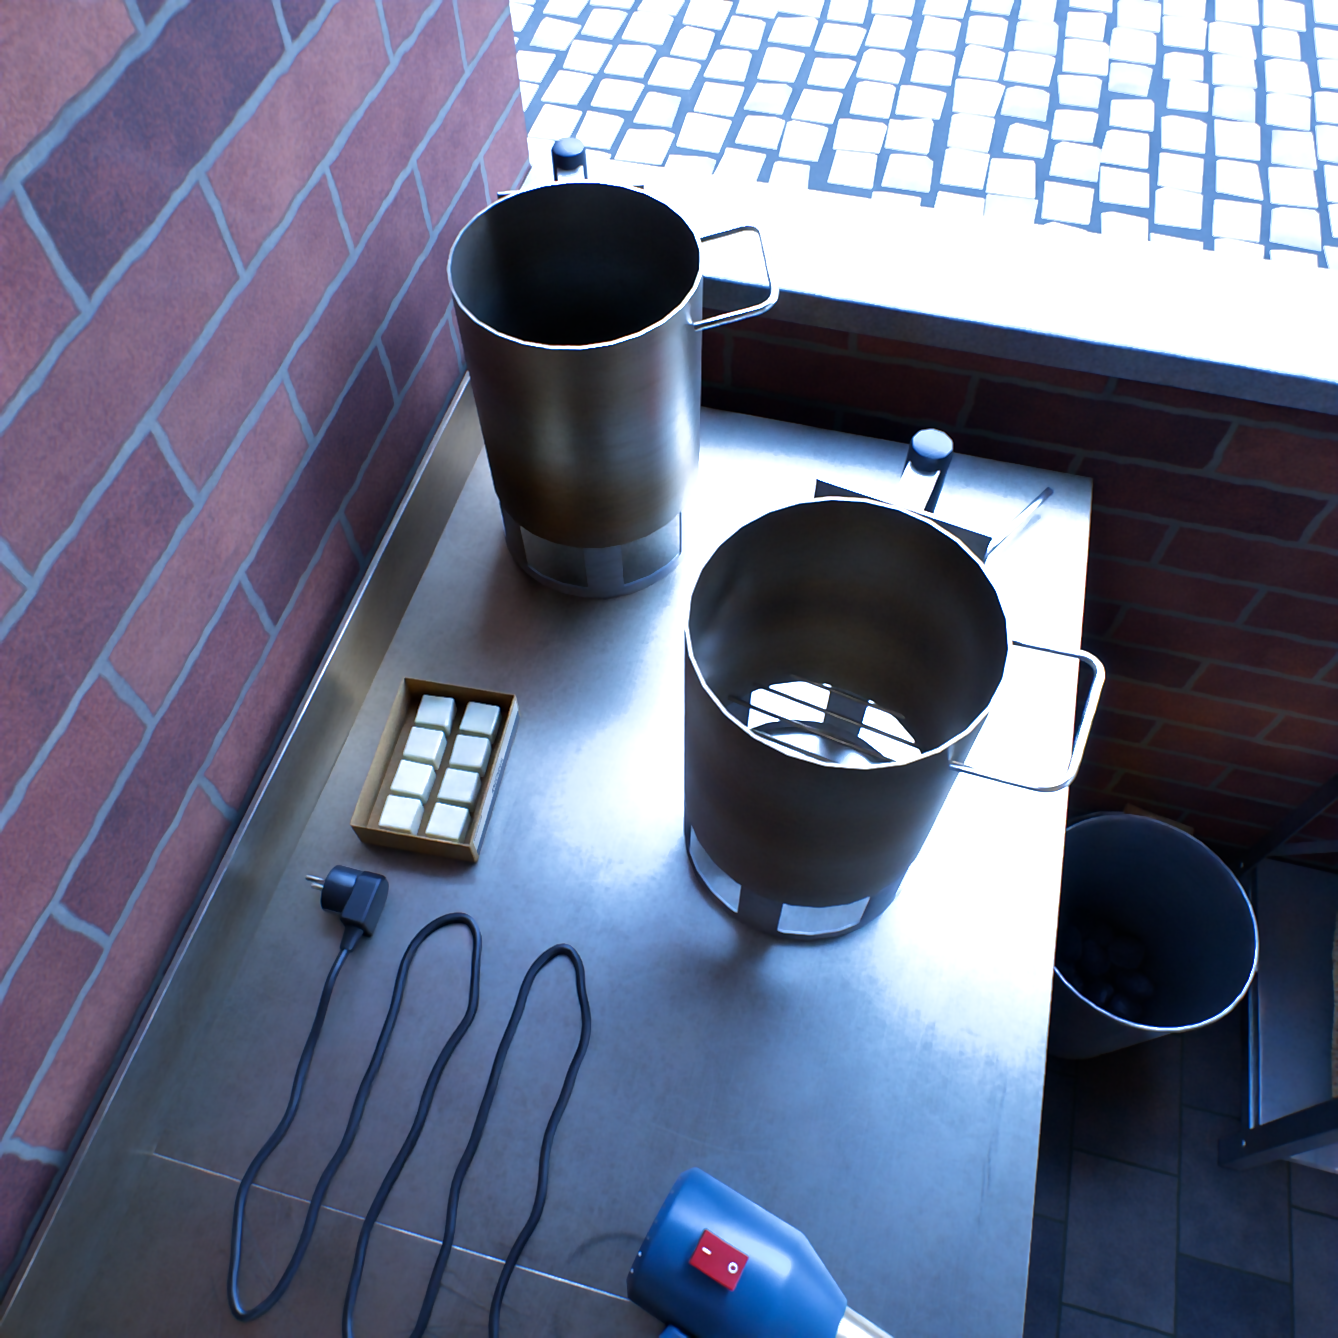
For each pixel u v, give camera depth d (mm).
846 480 1084
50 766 618
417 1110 783
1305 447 1046
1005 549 1037
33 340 539
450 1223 739
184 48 598
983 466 1091
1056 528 1049
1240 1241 1492
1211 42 3045
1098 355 1008
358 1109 778
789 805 644
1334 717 1381
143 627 674
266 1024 816
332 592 914
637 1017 815
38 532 570
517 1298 721
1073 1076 1607
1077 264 1052
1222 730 1467
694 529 1033
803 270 1052
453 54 917
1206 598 1259
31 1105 666
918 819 684
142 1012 766
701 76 2994
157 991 740
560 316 963
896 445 1107
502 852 885
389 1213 749
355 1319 716
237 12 635
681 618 1001
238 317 701
